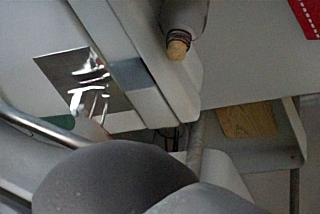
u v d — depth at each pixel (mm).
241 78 638
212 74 640
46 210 66
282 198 1365
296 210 1103
